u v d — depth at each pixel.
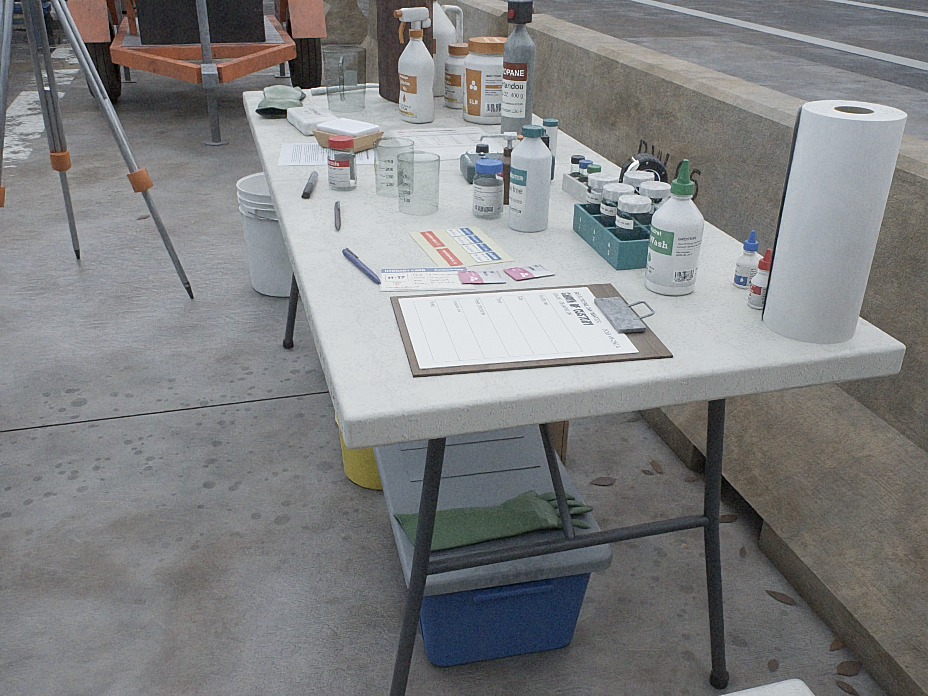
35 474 2.106
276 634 1.663
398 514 1.586
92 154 4.683
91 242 3.507
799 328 1.122
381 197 1.639
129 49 5.047
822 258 1.074
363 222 1.512
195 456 2.185
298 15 5.708
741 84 2.345
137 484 2.077
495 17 3.833
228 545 1.888
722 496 2.074
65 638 1.645
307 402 2.427
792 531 1.809
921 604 1.538
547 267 1.340
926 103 6.281
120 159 4.605
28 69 6.874
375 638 1.658
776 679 1.587
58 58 7.357
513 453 1.789
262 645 1.638
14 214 3.794
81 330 2.802
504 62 1.998
